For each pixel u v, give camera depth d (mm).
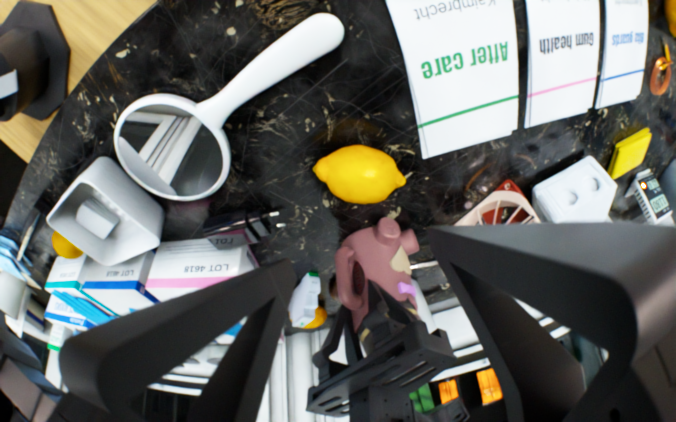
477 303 59
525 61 165
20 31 124
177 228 294
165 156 205
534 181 279
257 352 66
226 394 56
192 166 218
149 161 206
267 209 283
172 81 166
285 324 569
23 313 391
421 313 380
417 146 234
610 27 114
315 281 385
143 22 126
